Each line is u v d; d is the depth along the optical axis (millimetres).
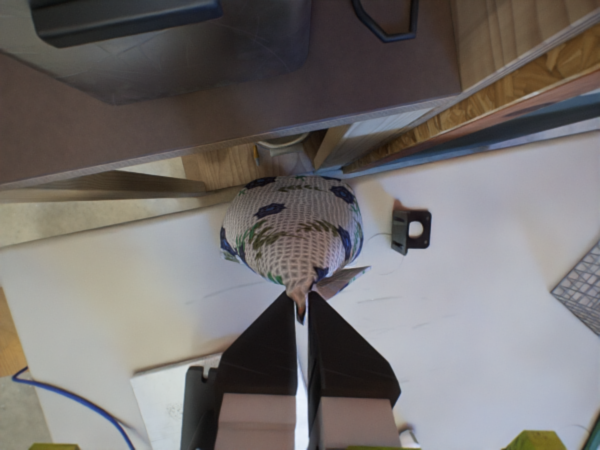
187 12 124
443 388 397
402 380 394
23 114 249
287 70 229
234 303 375
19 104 248
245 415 84
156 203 1085
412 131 422
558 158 368
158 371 369
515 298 386
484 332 390
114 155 255
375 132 393
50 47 147
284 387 89
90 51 157
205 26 155
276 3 148
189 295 372
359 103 256
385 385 94
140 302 371
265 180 352
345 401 91
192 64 191
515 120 411
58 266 363
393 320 384
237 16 152
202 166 930
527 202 373
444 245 375
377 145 539
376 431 85
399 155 600
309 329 133
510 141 1102
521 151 366
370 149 590
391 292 380
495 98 248
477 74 235
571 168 370
